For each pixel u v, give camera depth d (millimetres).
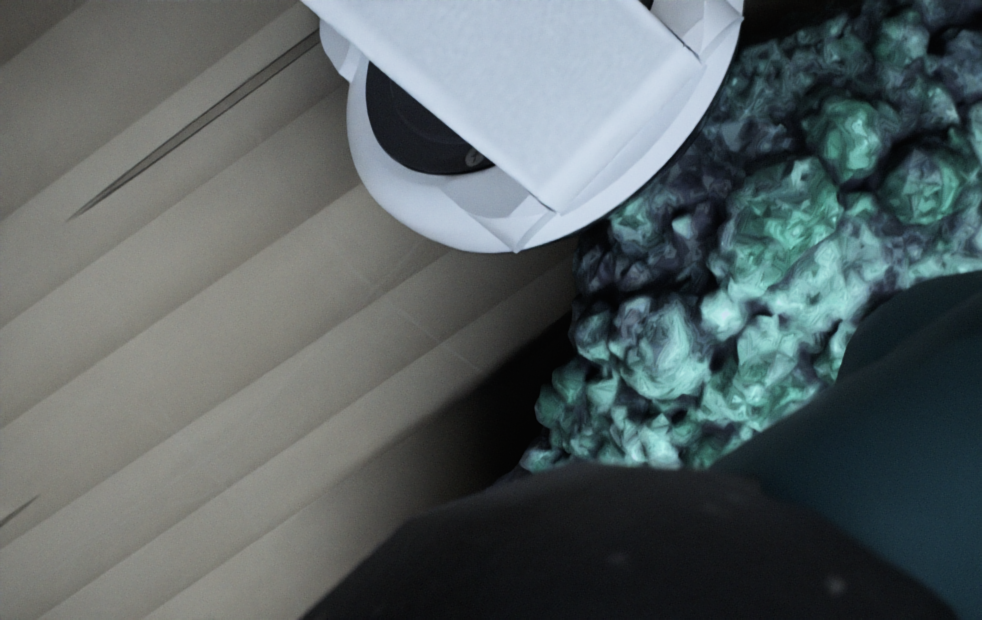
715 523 57
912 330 123
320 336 303
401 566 59
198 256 297
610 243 270
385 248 301
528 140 242
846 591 56
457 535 58
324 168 296
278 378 304
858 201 256
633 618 54
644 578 55
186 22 287
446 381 309
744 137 259
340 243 300
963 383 61
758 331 258
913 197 252
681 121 255
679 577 55
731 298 258
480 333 308
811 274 256
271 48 290
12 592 306
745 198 254
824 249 255
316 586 315
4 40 283
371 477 311
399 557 59
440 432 311
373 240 301
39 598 307
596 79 242
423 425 310
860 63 260
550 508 58
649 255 266
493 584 56
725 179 261
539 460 284
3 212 290
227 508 308
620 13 238
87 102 287
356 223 299
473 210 254
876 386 62
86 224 292
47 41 284
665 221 266
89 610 309
